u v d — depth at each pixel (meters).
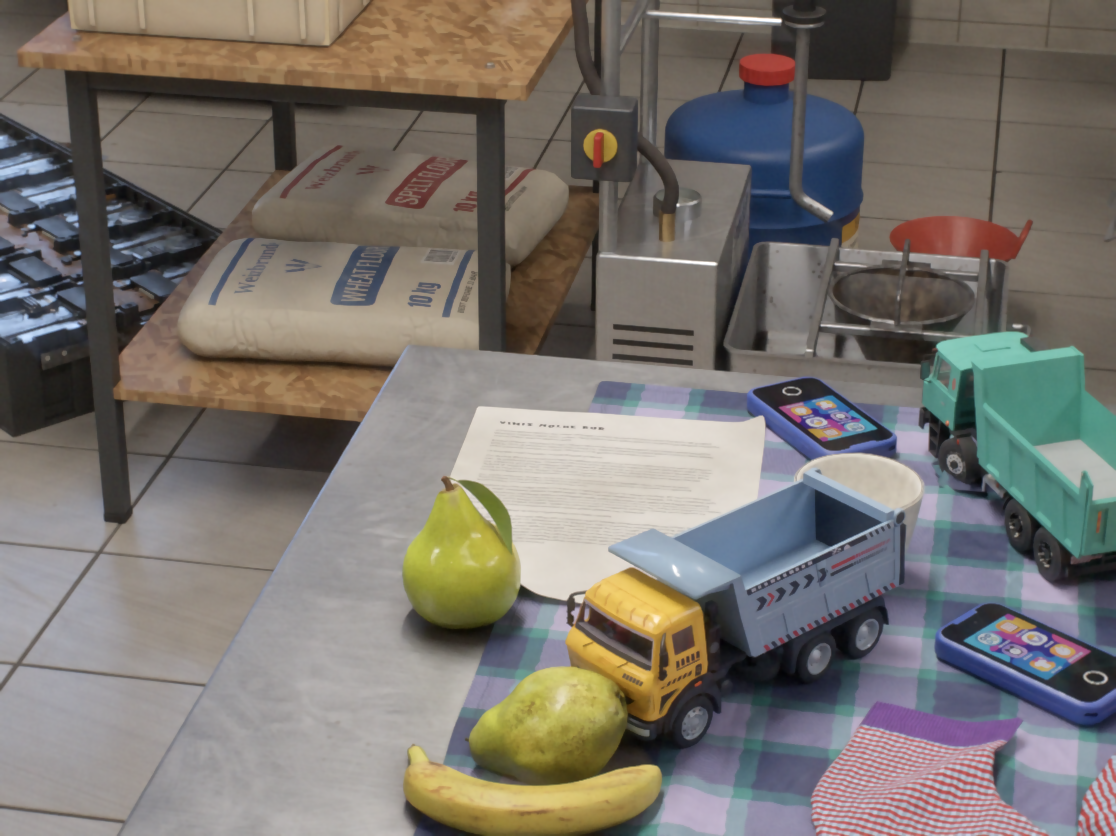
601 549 1.606
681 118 3.850
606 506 1.658
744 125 3.781
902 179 4.753
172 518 3.502
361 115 5.076
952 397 1.670
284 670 1.473
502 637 1.507
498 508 1.496
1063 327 4.121
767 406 1.766
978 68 5.376
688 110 3.873
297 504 3.542
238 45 3.166
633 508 1.655
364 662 1.482
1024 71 5.359
